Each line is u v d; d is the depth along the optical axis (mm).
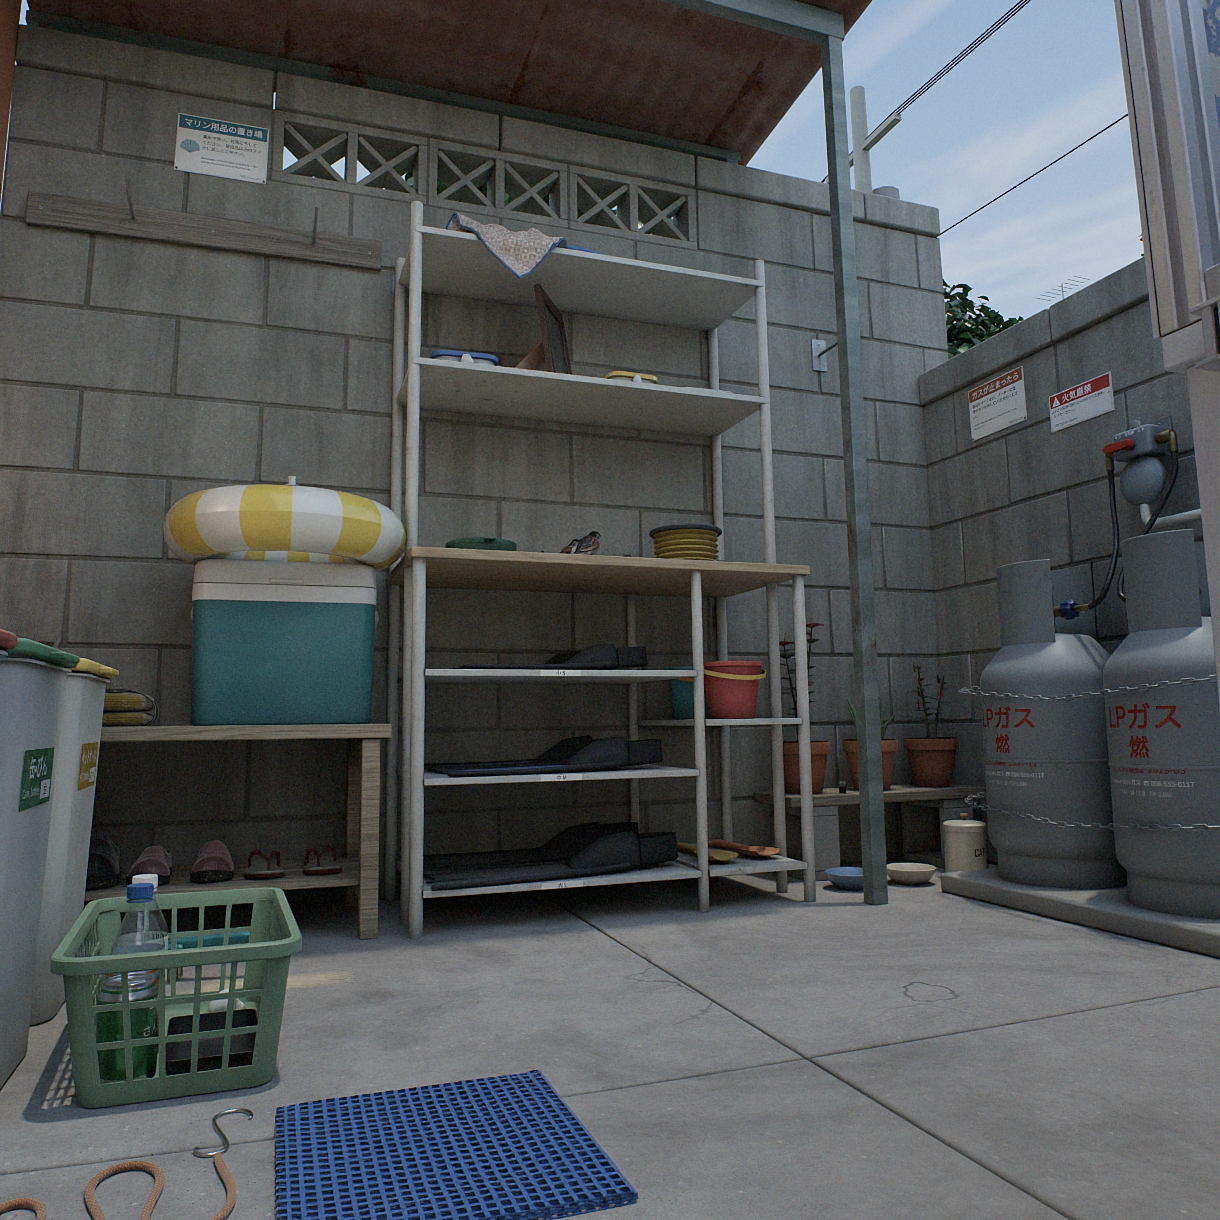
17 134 2158
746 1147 911
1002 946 1681
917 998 1384
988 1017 1288
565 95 2647
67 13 2276
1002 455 2626
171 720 2117
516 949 1725
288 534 1780
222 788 2136
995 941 1719
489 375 2175
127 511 2141
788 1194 817
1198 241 666
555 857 2188
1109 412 2284
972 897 2113
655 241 2712
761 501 2717
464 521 2409
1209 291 658
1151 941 1675
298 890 2163
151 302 2216
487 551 1955
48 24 2250
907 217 3024
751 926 1888
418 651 1891
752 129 2827
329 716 1925
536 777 1940
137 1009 1052
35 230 2147
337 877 1861
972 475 2739
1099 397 2309
